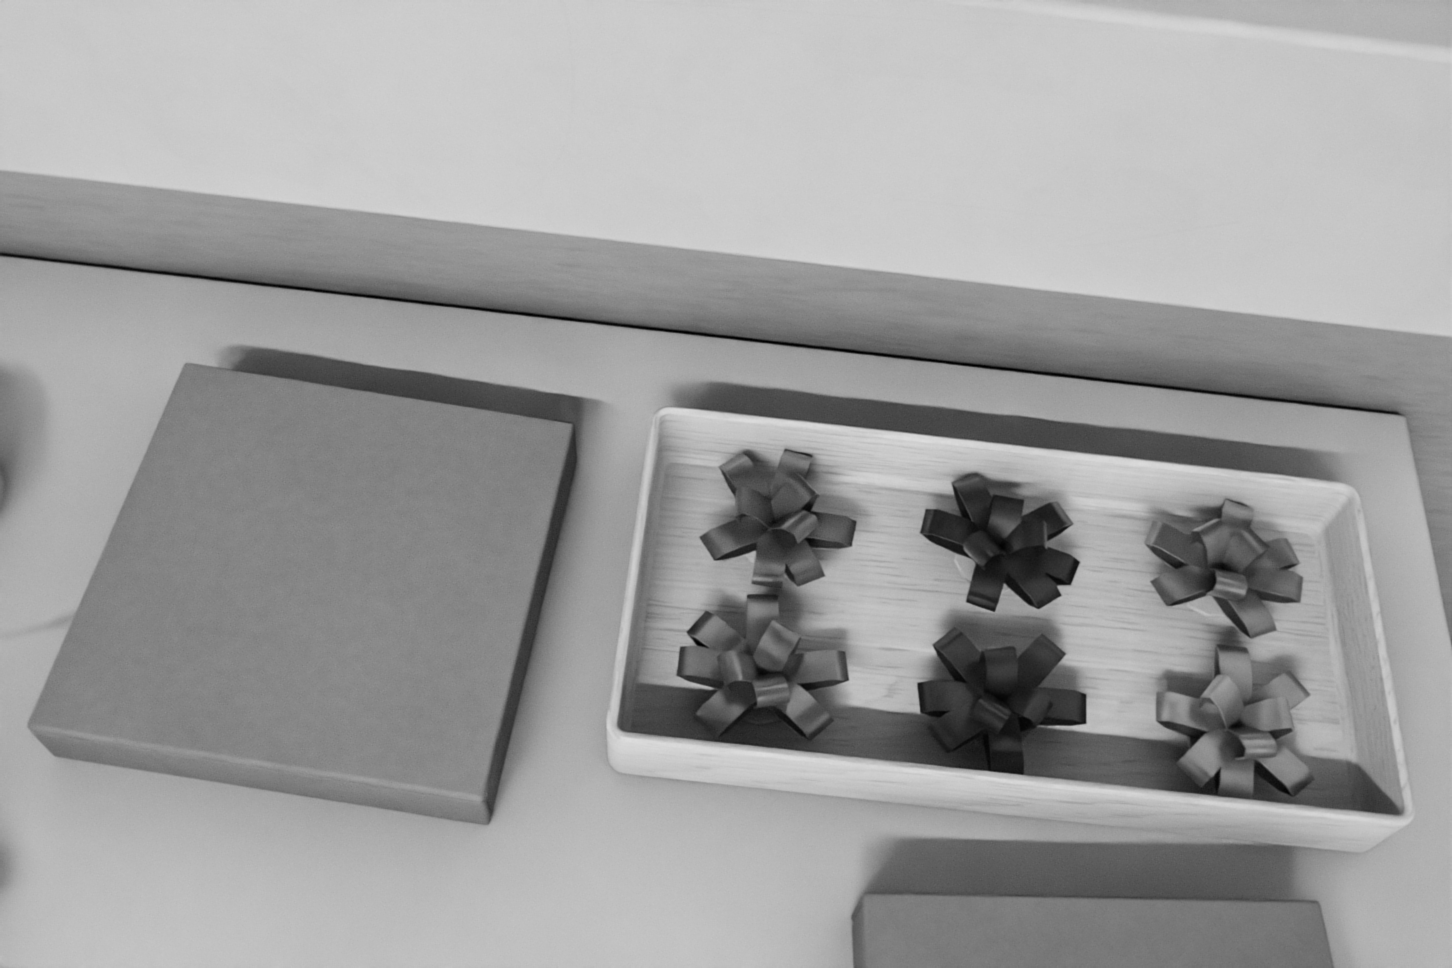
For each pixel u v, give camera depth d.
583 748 0.434
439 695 0.414
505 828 0.420
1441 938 0.424
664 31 0.342
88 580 0.451
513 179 0.390
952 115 0.357
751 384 0.511
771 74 0.350
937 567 0.473
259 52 0.358
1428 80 0.335
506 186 0.392
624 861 0.417
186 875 0.405
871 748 0.437
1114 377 0.529
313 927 0.401
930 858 0.425
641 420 0.499
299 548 0.436
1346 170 0.361
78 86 0.374
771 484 0.485
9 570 0.451
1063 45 0.335
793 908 0.414
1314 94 0.341
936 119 0.358
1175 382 0.529
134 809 0.414
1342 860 0.434
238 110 0.376
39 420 0.481
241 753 0.401
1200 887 0.426
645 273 0.501
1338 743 0.450
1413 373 0.512
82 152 0.395
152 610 0.421
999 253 0.399
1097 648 0.461
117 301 0.509
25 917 0.396
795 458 0.474
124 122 0.384
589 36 0.345
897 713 0.444
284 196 0.404
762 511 0.458
